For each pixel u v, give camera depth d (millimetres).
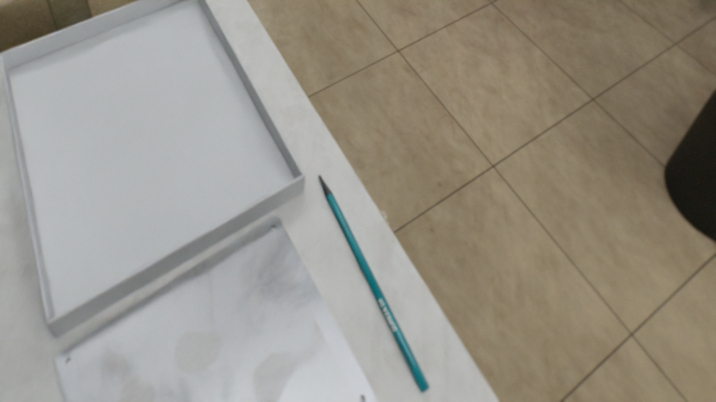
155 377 397
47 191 493
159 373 398
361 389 393
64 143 527
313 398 389
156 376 397
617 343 1253
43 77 581
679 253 1394
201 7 655
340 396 390
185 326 420
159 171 508
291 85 581
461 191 1503
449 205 1475
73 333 418
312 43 1865
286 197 485
